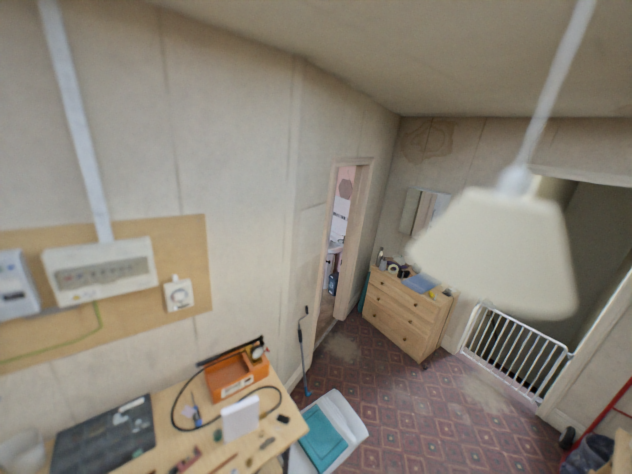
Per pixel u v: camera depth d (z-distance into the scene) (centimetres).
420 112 242.0
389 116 255.9
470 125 235.9
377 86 156.6
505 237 33.7
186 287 116.6
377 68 120.2
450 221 39.8
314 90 131.4
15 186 77.0
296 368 222.4
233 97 105.0
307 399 217.0
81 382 109.3
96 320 102.7
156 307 115.9
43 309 89.2
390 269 292.3
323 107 143.4
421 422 209.3
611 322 180.2
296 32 89.5
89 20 74.0
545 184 300.2
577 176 183.6
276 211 139.0
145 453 106.6
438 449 191.6
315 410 204.9
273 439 114.7
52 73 73.4
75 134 79.3
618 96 119.9
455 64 102.8
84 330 101.3
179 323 127.8
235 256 133.5
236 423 111.1
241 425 113.4
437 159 266.0
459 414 219.3
